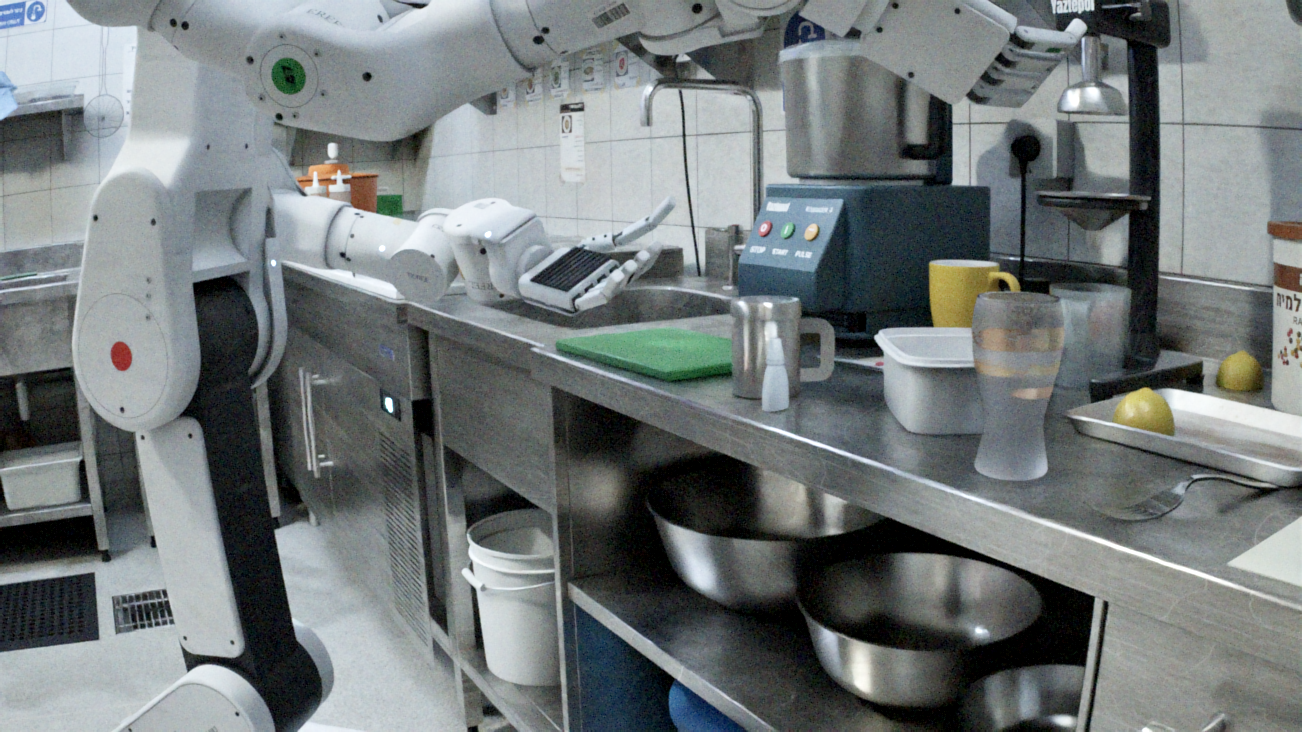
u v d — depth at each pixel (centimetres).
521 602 183.8
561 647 147.3
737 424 98.3
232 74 76.6
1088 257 142.2
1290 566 55.7
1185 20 120.9
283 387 332.1
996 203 156.1
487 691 189.6
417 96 74.1
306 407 271.7
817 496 149.9
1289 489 70.5
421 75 73.5
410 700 225.5
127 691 219.5
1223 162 120.1
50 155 324.9
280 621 112.9
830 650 104.5
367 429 230.6
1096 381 98.6
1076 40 68.5
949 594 120.2
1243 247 119.5
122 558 305.8
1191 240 126.5
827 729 103.8
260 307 110.9
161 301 92.9
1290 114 109.8
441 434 193.3
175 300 93.2
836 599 119.2
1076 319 142.0
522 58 73.9
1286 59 108.6
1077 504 70.3
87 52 324.7
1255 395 102.5
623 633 131.6
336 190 304.7
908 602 121.7
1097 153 138.0
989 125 154.9
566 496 143.0
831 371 108.1
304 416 271.9
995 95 71.4
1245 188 117.8
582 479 143.8
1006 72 69.7
